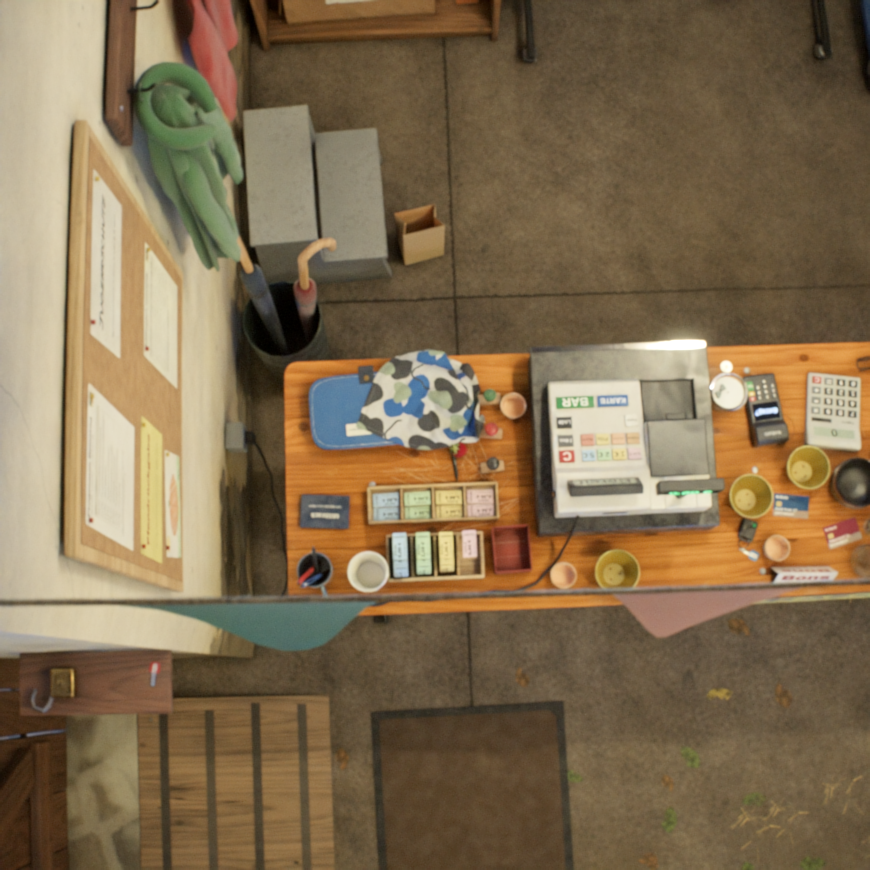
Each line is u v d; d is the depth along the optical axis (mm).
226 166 2713
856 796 3672
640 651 3748
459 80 4065
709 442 2975
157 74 2242
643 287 3945
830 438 3045
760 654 3747
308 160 3571
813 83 4072
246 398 3780
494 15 3920
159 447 2397
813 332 3922
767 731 3706
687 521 2942
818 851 3643
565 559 3026
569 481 2844
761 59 4085
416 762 3682
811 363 3112
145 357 2307
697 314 3930
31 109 1735
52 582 1793
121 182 2160
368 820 3659
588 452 2890
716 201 3996
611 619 3764
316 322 3752
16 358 1660
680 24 4106
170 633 2609
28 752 3199
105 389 2010
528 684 3730
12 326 1646
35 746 3292
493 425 3014
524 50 3999
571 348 3020
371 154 3786
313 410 3042
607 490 2800
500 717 3708
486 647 3749
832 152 4029
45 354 1786
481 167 4012
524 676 3732
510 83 4064
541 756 3686
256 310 3559
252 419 3867
